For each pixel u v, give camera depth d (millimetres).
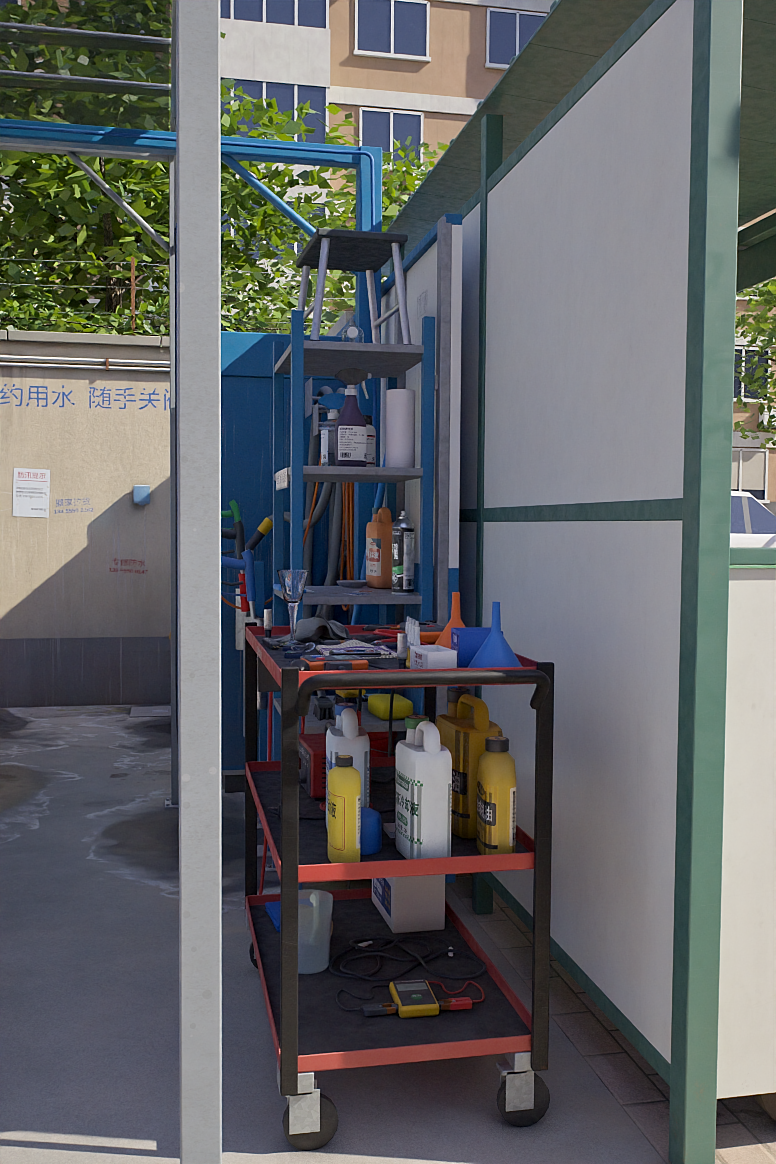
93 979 2690
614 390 2190
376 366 3310
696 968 1867
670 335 1946
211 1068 1600
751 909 1911
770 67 2657
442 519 3065
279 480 3309
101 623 6731
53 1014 2496
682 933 1884
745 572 1874
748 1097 2155
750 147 3161
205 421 1547
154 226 7243
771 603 1887
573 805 2420
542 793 1973
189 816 1573
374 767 2792
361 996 2226
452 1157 1942
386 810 2349
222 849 3774
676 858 1905
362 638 2676
